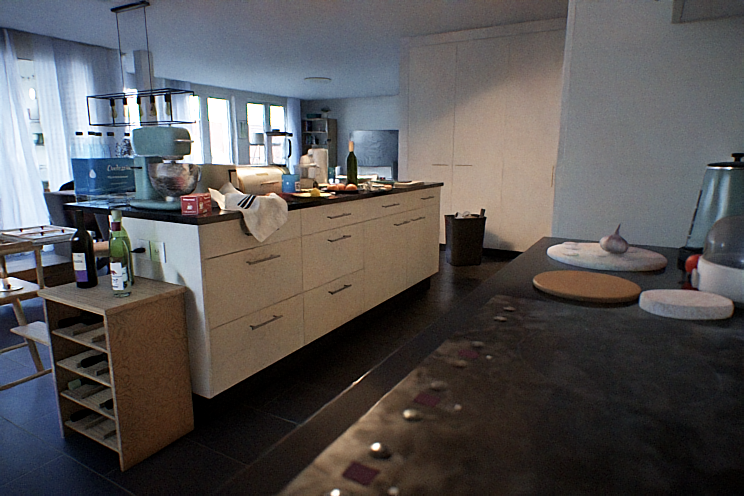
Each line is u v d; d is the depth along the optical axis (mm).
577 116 1294
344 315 2766
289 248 2272
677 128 1185
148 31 5044
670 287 866
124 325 1659
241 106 9962
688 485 345
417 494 335
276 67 7183
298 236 2322
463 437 403
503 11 4299
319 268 2502
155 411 1805
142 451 1773
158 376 1801
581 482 348
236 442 1890
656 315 717
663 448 388
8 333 3014
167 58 6506
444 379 505
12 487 1634
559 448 388
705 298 734
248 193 2423
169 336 1826
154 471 1718
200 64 6949
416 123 5391
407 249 3425
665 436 405
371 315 3186
